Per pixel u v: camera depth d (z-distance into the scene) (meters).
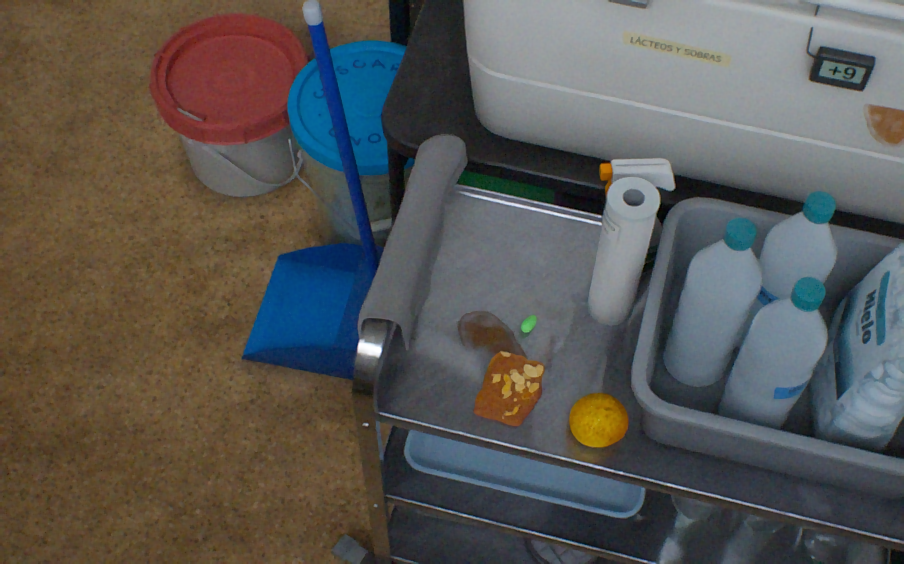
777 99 1.546
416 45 1.902
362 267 2.368
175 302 2.448
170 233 2.542
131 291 2.460
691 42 1.498
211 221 2.561
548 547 1.948
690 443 1.498
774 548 1.742
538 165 1.775
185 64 2.486
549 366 1.590
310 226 2.560
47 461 2.251
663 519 1.762
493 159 1.779
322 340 2.404
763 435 1.388
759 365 1.387
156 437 2.283
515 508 1.766
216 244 2.529
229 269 2.495
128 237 2.533
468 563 1.987
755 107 1.570
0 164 2.631
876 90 1.486
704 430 1.405
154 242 2.528
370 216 2.317
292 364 2.356
